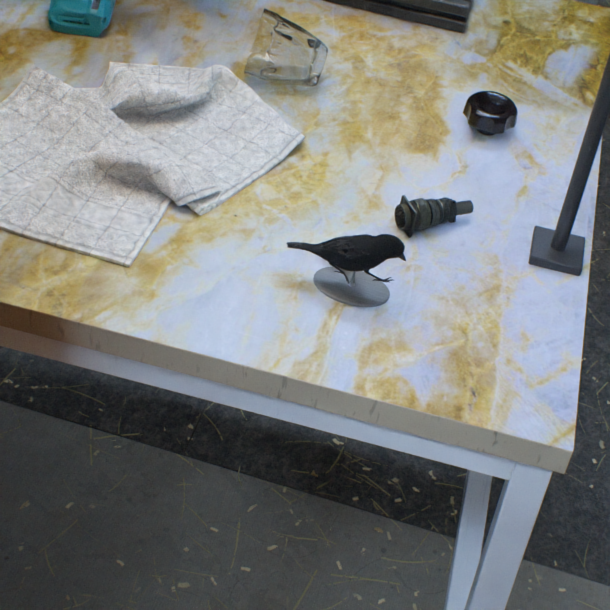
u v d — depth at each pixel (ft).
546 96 5.527
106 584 6.602
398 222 4.669
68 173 4.562
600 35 5.983
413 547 7.032
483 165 5.082
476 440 4.054
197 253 4.457
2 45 5.265
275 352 4.141
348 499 7.223
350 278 4.442
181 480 7.169
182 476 7.191
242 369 4.094
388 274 4.507
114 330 4.120
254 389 4.139
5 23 5.391
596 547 7.203
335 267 4.329
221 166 4.828
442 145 5.150
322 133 5.103
